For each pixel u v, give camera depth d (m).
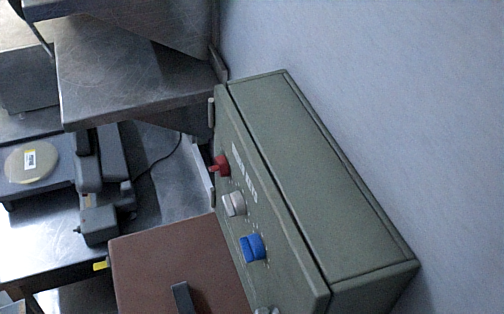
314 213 0.432
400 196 0.402
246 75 0.768
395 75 0.372
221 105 0.557
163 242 0.816
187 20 0.863
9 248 1.168
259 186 0.470
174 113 1.019
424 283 0.395
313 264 0.397
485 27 0.276
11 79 1.433
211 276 0.766
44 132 1.358
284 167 0.473
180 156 1.365
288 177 0.463
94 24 1.059
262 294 0.562
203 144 1.266
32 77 1.449
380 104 0.401
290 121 0.520
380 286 0.396
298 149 0.490
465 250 0.335
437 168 0.346
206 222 0.841
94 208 1.159
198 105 1.024
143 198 1.261
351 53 0.430
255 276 0.578
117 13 0.811
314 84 0.521
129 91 0.882
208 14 0.867
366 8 0.391
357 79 0.429
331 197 0.444
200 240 0.815
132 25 0.837
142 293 0.750
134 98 0.866
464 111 0.307
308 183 0.457
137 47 0.986
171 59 0.949
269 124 0.519
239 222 0.601
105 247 1.157
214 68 0.905
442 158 0.338
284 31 0.572
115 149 1.251
